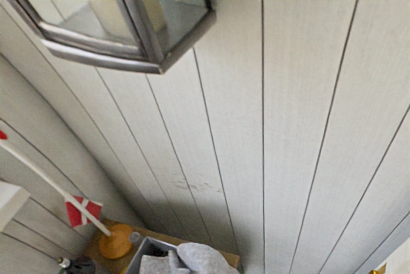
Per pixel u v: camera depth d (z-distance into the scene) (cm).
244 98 32.4
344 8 19.6
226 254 63.6
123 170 59.5
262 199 56.2
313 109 31.3
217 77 29.8
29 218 45.5
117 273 61.2
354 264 72.0
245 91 31.2
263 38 24.1
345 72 24.9
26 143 40.6
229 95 32.4
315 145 37.5
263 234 72.2
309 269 85.6
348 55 23.0
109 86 34.7
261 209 60.3
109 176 64.2
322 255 73.1
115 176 63.4
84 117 43.1
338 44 22.3
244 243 81.8
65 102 40.5
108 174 63.2
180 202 68.2
